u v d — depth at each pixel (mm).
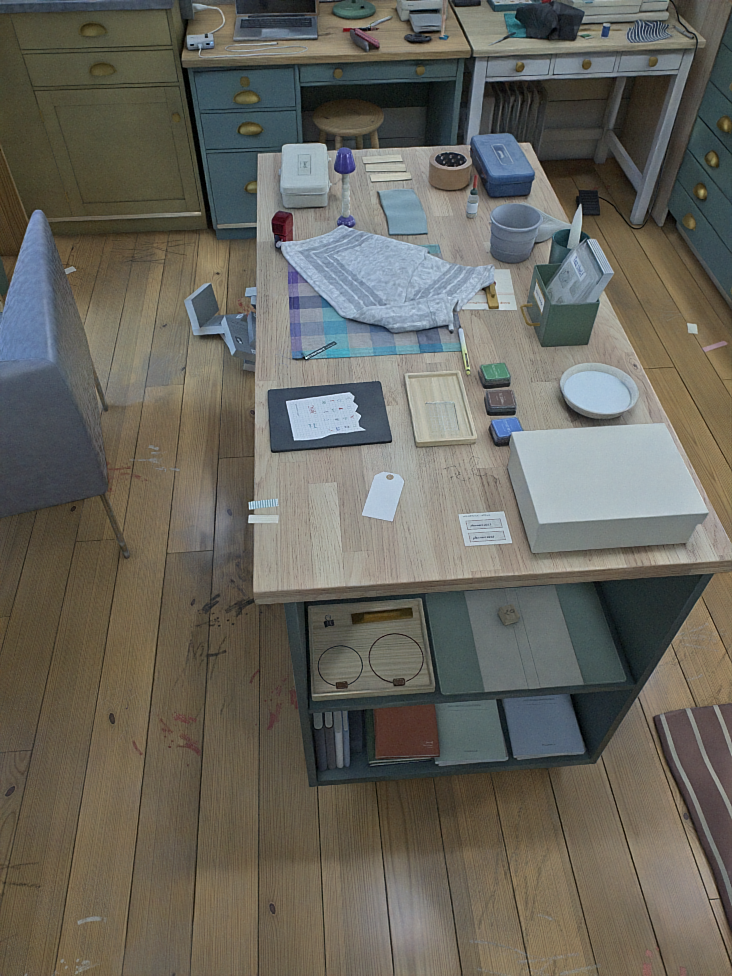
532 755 1649
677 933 1551
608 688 1394
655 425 1161
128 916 1581
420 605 1480
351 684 1388
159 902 1592
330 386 1327
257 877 1623
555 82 3464
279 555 1096
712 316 2907
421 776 1662
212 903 1590
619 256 3181
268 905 1587
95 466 1859
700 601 2070
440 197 1767
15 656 1970
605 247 3226
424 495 1169
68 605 2070
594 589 1524
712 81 2850
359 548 1103
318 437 1244
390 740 1640
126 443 2475
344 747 1578
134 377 2689
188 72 2739
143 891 1606
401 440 1248
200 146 2941
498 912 1577
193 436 2494
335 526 1130
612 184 3581
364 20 2932
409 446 1238
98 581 2121
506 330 1438
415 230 1667
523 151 1915
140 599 2082
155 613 2052
